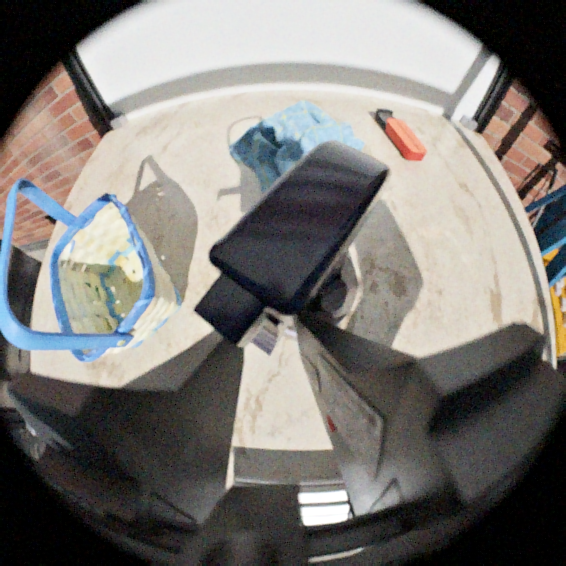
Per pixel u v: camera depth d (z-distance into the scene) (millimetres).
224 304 54
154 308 212
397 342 270
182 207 351
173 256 323
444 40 211
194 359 54
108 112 427
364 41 295
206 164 380
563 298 695
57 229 372
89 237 244
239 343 53
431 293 286
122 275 315
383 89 422
